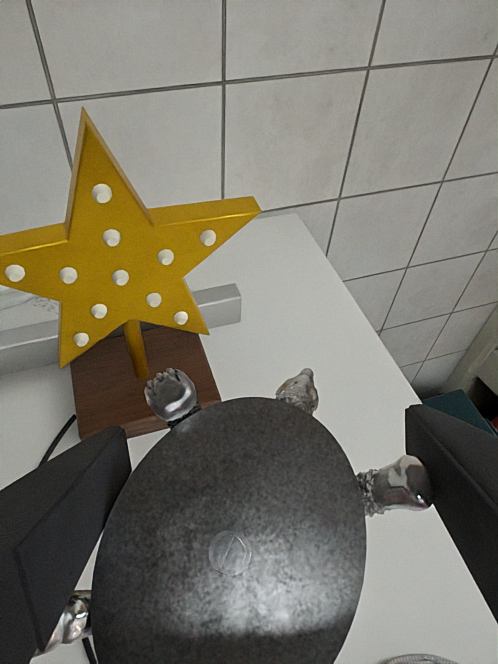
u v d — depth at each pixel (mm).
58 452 353
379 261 691
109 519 113
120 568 109
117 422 347
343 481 114
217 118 449
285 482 115
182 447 119
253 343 426
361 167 548
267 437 119
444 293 813
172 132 445
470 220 685
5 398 382
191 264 293
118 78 395
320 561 107
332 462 116
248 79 430
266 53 417
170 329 405
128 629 104
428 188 608
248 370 407
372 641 282
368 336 436
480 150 586
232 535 110
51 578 87
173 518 113
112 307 300
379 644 281
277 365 411
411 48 455
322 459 116
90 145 217
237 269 488
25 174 432
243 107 449
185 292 310
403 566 310
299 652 100
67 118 406
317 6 400
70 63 375
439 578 306
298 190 545
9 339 376
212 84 423
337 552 108
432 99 507
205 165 483
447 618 291
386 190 588
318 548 108
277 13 395
